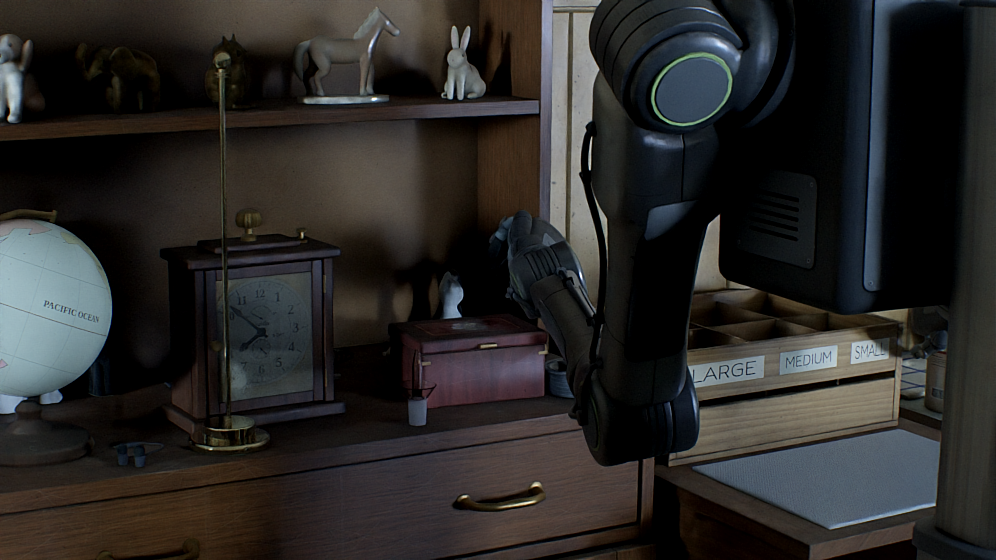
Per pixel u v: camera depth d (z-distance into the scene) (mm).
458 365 2016
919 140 1341
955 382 1334
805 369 2288
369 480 1892
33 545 1705
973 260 1305
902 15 1312
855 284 1338
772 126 1365
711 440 2226
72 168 2078
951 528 1350
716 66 1319
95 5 2057
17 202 2050
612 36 1344
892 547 2437
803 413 2300
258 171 2206
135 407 1997
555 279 1898
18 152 2040
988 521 1314
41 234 1744
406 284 2345
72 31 2048
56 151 2064
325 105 2109
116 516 1746
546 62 2206
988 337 1296
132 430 1900
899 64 1319
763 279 1426
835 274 1339
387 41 2267
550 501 2021
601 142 1397
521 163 2267
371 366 2212
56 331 1717
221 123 1784
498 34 2289
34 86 1923
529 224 2100
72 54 2053
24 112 1919
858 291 1340
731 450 2247
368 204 2295
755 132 1374
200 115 1983
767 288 1425
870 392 2358
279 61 2194
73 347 1738
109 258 2123
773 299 2600
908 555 2409
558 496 2026
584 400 1643
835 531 1952
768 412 2268
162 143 2133
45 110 1941
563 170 2464
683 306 1533
